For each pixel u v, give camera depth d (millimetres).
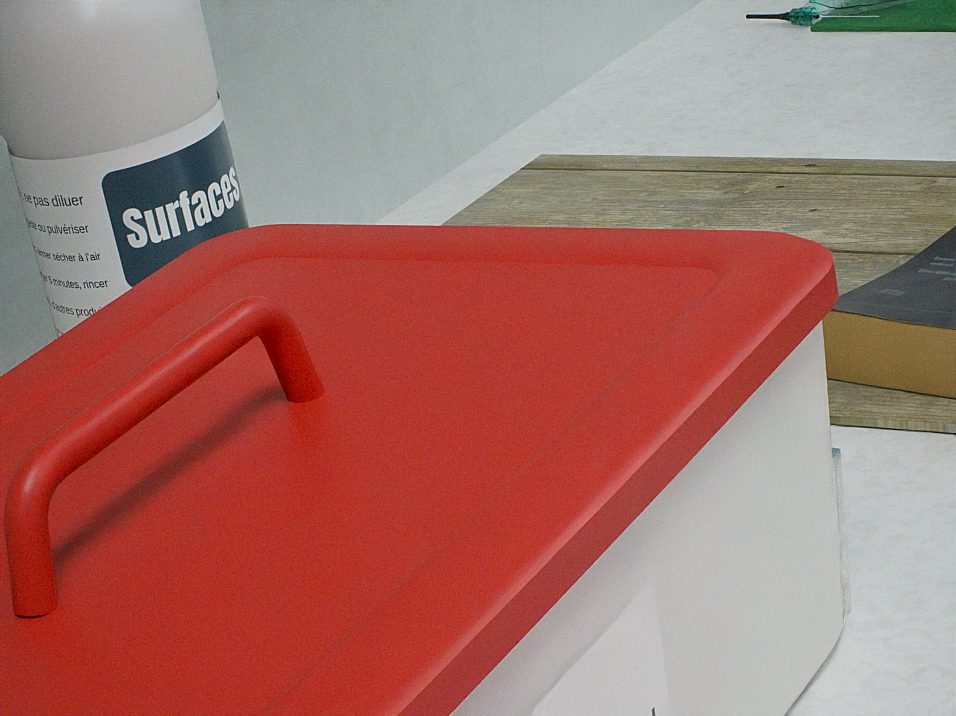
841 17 1125
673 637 524
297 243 654
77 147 714
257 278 639
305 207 952
